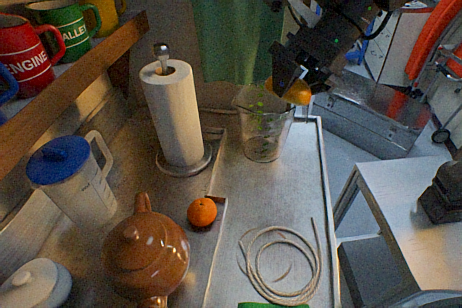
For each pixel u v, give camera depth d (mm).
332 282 422
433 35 1881
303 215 524
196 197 561
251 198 556
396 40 2116
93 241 492
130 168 627
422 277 579
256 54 583
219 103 799
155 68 490
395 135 1665
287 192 566
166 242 371
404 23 2001
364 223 1487
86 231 508
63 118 545
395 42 2131
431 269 592
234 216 525
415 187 774
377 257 1091
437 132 1876
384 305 706
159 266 351
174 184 588
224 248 478
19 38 324
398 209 721
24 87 356
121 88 709
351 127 1899
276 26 544
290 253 469
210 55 597
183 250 388
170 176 606
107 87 690
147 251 349
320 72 345
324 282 431
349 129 1921
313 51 300
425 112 1675
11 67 333
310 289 418
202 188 575
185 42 676
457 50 1826
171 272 362
